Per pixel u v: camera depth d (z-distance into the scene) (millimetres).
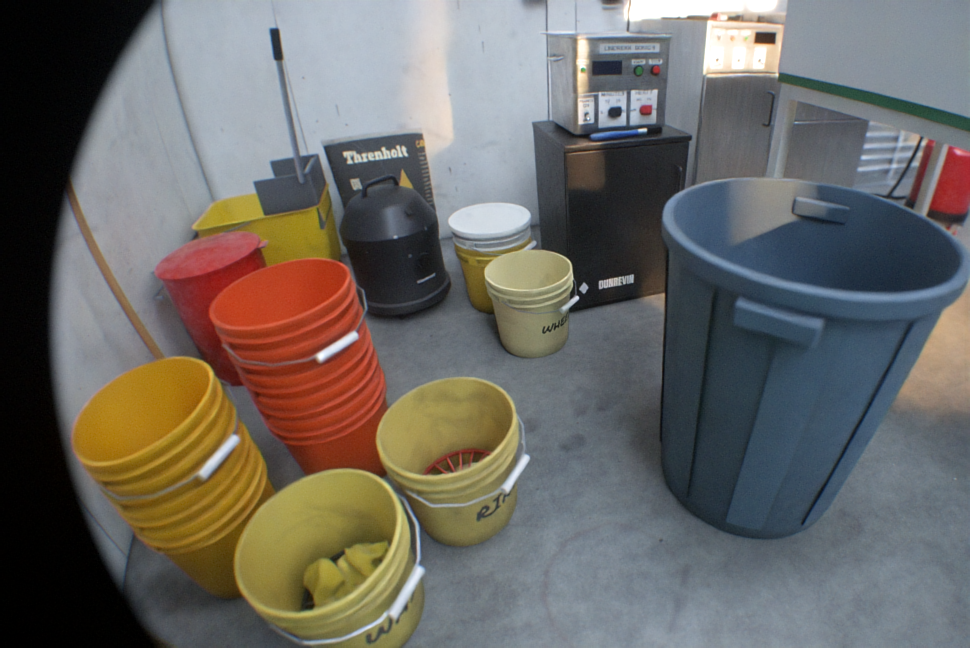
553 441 1259
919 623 839
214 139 1731
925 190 1878
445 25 1834
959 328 1688
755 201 1044
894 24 997
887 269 946
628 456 1217
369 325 1717
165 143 1470
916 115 1017
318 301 1070
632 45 1392
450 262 2133
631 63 1422
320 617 641
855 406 749
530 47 1996
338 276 1020
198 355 1516
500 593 924
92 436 699
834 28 1161
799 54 1299
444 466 1161
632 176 1549
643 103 1504
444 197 2217
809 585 925
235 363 857
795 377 712
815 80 1276
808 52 1266
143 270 1256
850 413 759
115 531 881
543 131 1599
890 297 604
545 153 1645
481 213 1716
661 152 1540
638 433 1282
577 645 841
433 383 1043
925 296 608
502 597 917
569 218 1550
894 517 1047
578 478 1161
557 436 1274
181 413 871
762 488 888
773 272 1130
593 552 1000
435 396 1061
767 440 809
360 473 837
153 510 672
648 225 1674
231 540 802
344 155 1840
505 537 1029
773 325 647
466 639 846
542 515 1075
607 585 939
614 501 1106
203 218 1620
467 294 1898
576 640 849
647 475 1168
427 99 1964
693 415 899
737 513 960
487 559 985
